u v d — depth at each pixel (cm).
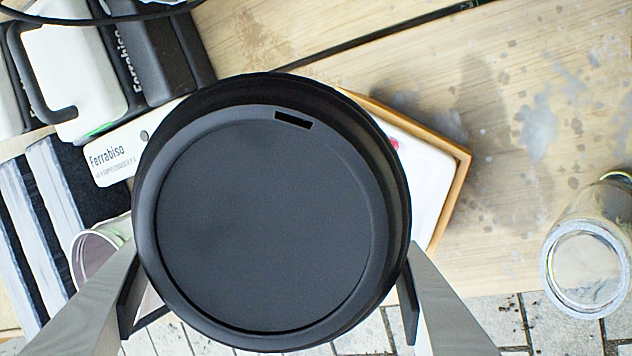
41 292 89.0
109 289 16.4
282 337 15.8
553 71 43.7
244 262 15.7
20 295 93.7
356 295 15.0
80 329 15.0
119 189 80.9
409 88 52.9
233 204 15.3
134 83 64.5
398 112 53.6
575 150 44.7
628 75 39.5
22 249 91.9
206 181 15.2
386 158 14.8
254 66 62.8
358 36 54.4
